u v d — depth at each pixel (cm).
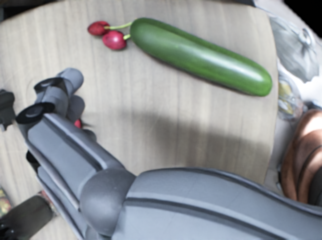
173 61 16.6
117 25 19.5
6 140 47.3
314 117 41.9
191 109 22.1
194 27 14.7
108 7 17.9
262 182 21.1
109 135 31.7
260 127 17.7
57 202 7.7
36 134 6.3
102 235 5.4
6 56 32.1
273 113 15.5
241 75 13.1
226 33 12.8
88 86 28.3
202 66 14.9
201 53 13.9
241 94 16.9
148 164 30.7
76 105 9.9
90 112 31.0
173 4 13.6
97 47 23.3
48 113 6.3
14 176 53.7
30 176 49.6
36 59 29.6
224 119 20.2
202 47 13.5
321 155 36.7
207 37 14.7
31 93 35.0
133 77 23.8
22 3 37.3
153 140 27.9
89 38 22.8
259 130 18.0
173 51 15.4
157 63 20.7
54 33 24.6
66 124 5.8
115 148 32.5
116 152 32.8
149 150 29.2
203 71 15.4
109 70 24.9
